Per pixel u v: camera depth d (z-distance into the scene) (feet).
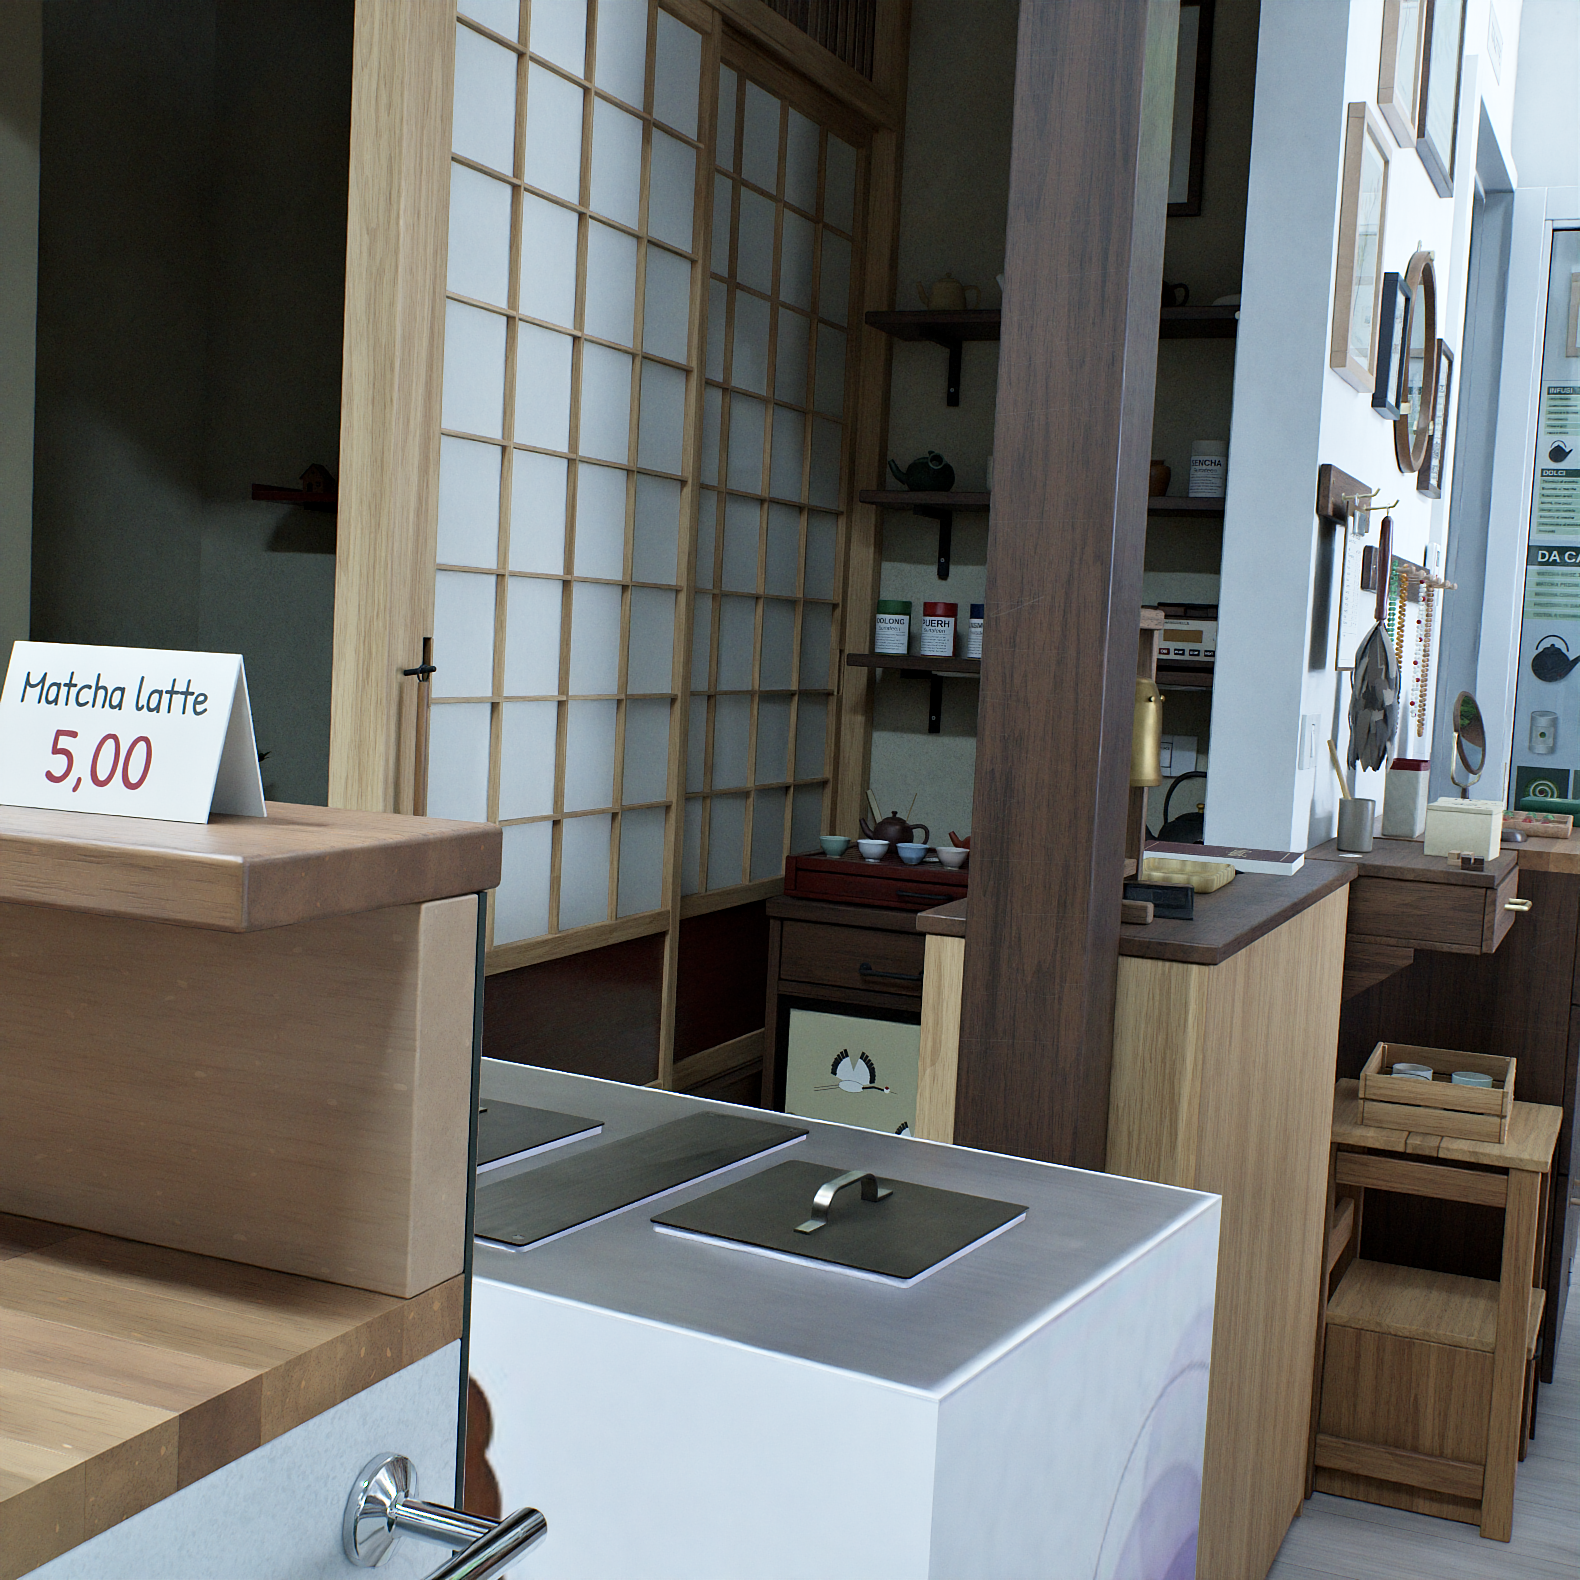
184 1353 2.639
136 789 2.858
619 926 10.317
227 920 2.486
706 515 11.268
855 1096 11.699
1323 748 9.854
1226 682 9.281
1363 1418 9.410
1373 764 10.005
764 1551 4.016
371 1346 2.807
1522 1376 9.012
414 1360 2.910
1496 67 14.579
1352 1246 10.337
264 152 15.000
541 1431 4.279
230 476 15.277
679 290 10.500
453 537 8.760
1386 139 9.655
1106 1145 6.513
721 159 11.094
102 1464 2.325
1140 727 6.900
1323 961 8.538
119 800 2.862
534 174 9.129
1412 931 9.054
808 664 12.753
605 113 9.665
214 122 15.170
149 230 14.651
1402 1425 9.339
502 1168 5.237
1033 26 5.981
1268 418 9.144
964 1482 3.957
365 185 8.131
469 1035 2.977
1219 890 7.772
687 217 10.518
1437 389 12.270
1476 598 16.180
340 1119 2.915
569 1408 4.239
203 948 3.000
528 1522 2.775
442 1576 2.597
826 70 11.747
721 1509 4.062
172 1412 2.446
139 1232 3.078
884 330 12.593
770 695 12.256
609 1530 4.202
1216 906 7.281
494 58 8.760
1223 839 9.323
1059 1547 4.465
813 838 13.051
